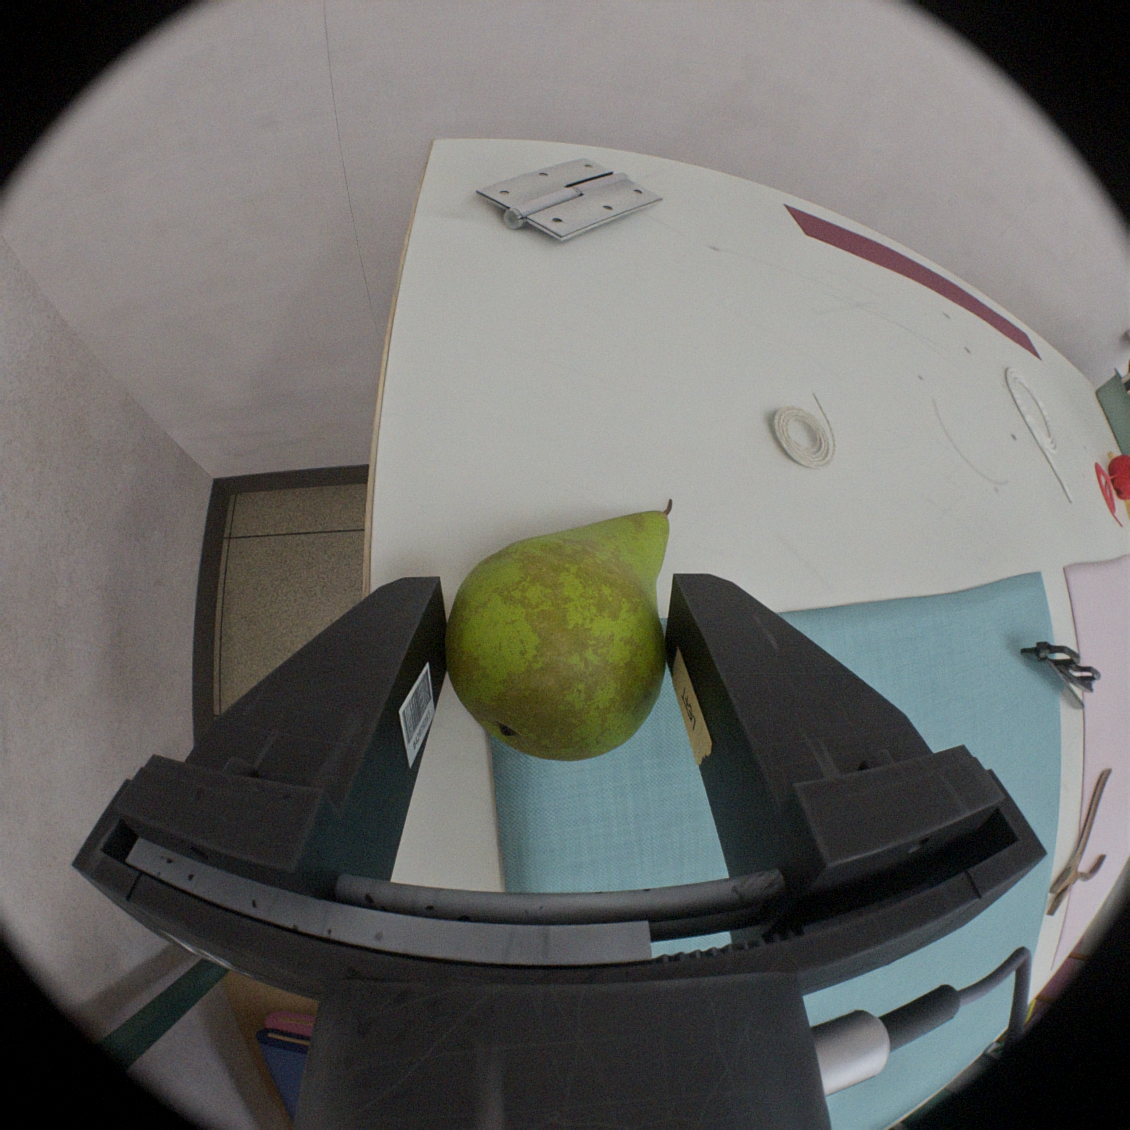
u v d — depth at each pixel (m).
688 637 0.101
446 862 0.129
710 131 0.327
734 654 0.085
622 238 0.228
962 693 0.173
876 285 0.273
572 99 0.298
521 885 0.128
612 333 0.201
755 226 0.262
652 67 0.257
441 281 0.198
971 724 0.169
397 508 0.162
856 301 0.255
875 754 0.052
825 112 0.271
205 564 0.877
